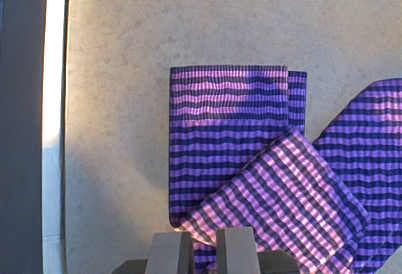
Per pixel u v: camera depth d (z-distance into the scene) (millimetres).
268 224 447
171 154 465
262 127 476
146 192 464
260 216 449
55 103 457
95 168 462
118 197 461
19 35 371
